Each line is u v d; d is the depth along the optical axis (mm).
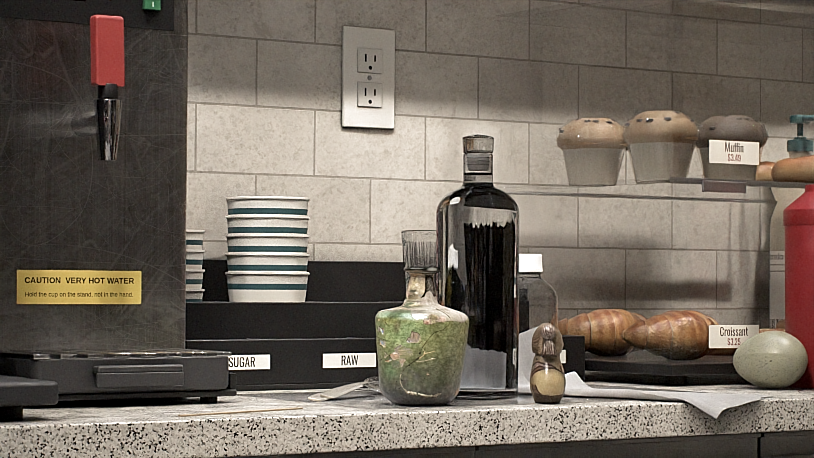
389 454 1726
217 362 1787
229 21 2274
